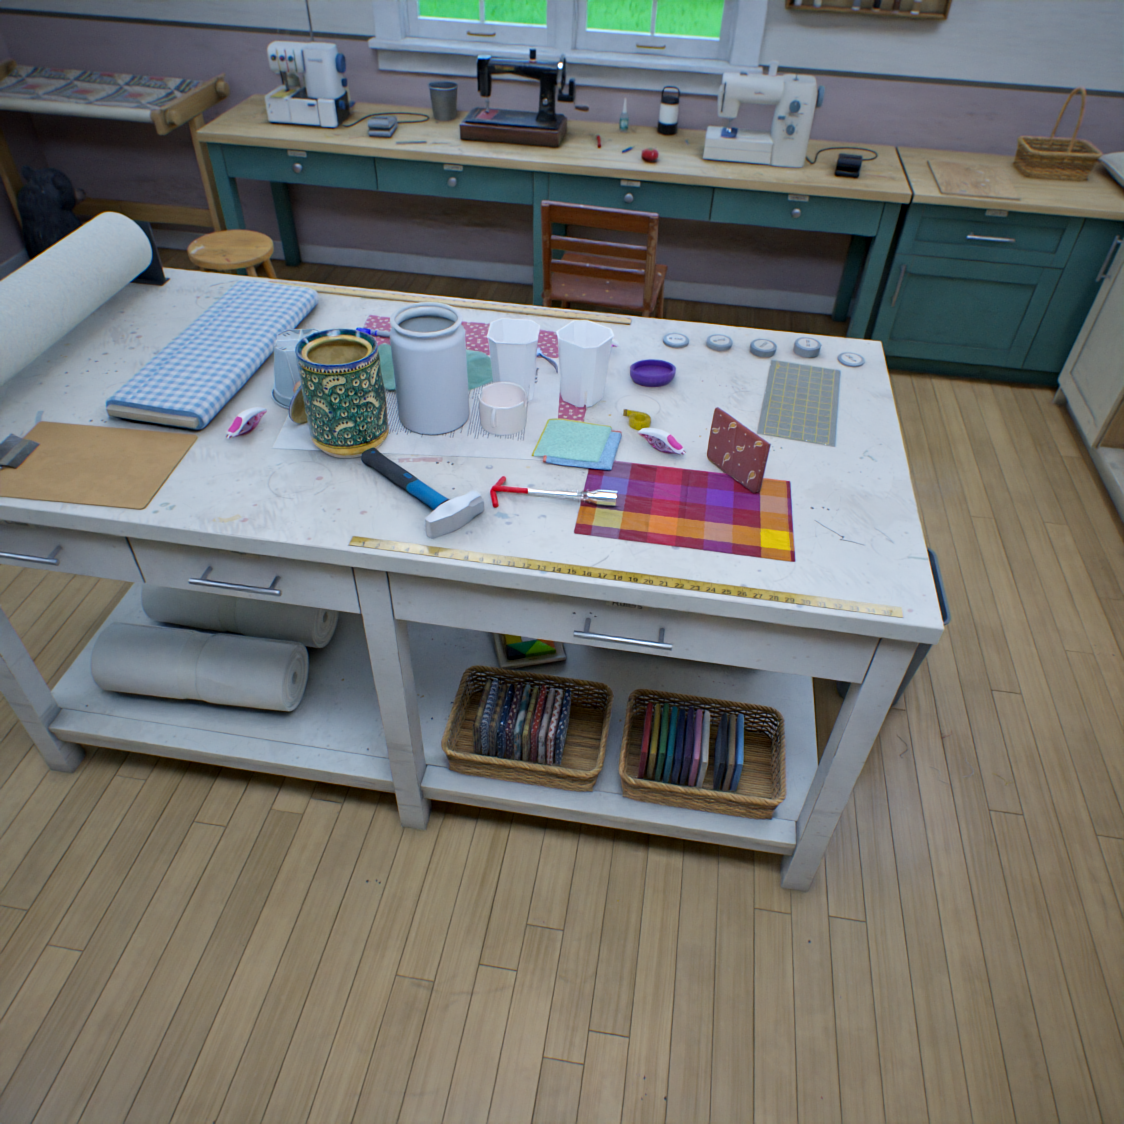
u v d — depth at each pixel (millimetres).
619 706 2141
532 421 1758
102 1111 1626
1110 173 3386
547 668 2224
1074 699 2439
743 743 1927
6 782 2133
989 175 3349
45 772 2158
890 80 3470
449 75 3709
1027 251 3295
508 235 4135
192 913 1908
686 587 1415
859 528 1542
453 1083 1680
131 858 1998
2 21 3846
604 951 1877
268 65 3796
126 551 1575
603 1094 1674
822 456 1702
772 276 4069
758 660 1508
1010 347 3560
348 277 4261
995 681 2478
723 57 3551
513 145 3456
